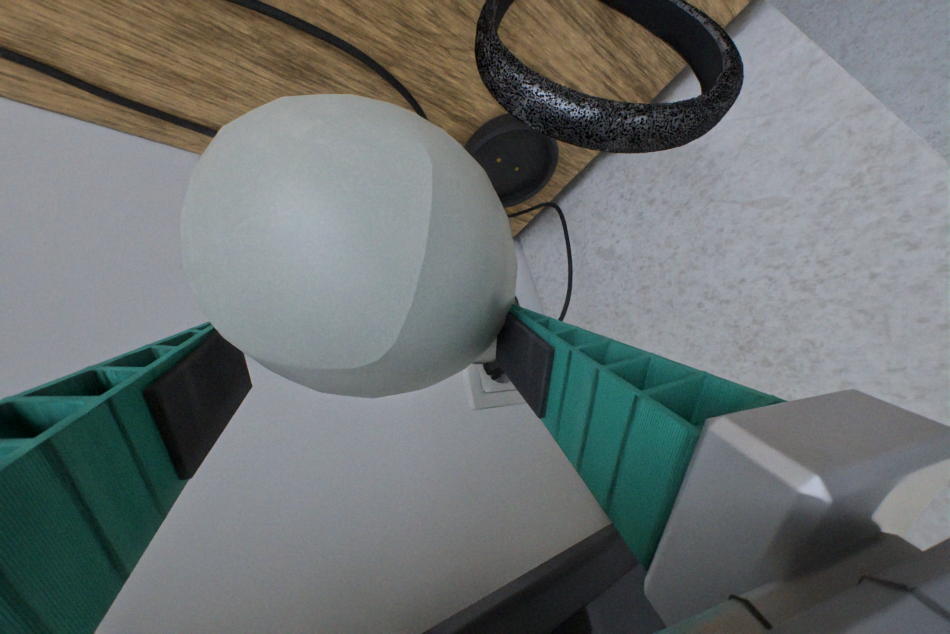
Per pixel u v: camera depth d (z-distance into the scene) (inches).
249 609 6.16
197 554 6.10
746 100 9.66
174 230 8.31
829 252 8.08
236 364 3.03
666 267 11.27
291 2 7.02
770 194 9.08
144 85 7.78
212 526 6.37
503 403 11.61
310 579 6.85
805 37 8.68
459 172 2.37
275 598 6.43
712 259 10.14
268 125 2.04
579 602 5.21
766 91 9.28
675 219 11.11
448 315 2.33
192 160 9.39
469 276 2.37
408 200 2.04
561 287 15.07
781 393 8.66
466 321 2.54
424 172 2.12
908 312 7.05
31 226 6.79
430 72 8.86
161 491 2.05
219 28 7.15
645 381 2.57
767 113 9.24
